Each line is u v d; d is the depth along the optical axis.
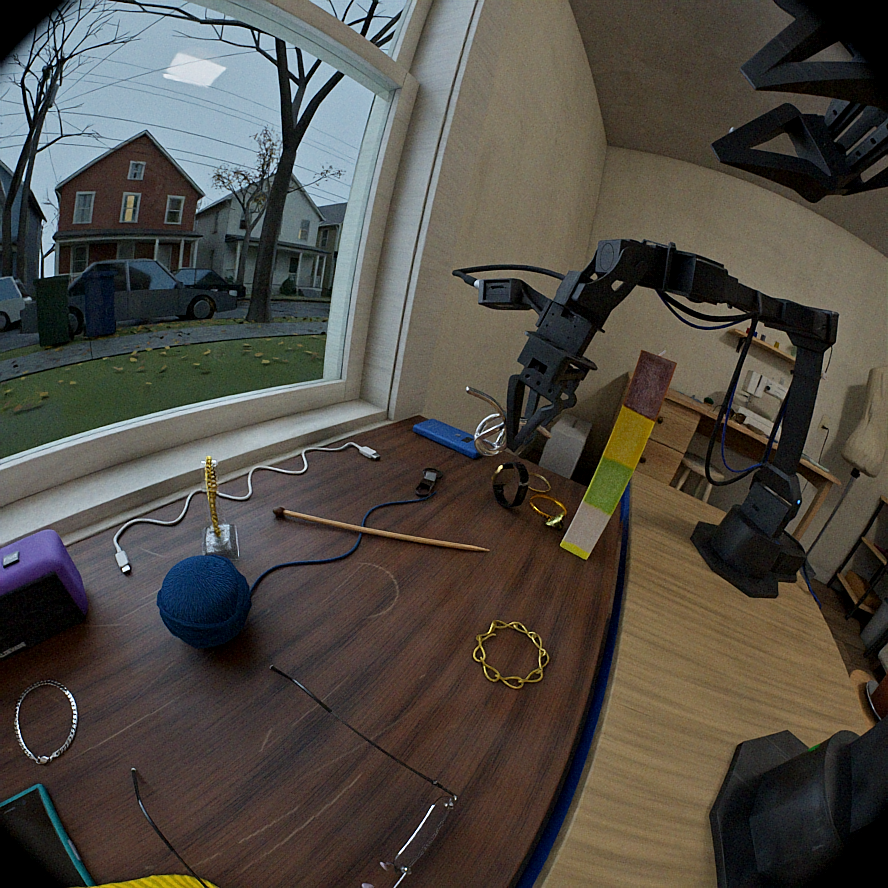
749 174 0.900
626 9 0.334
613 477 0.326
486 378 1.042
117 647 0.143
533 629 0.265
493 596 0.297
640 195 1.400
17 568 0.095
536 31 0.406
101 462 0.273
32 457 0.188
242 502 0.338
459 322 0.754
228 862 0.057
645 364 0.279
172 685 0.142
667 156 1.192
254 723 0.143
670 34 0.358
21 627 0.086
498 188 0.640
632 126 1.069
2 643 0.068
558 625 0.271
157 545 0.243
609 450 0.323
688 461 1.392
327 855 0.080
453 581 0.307
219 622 0.168
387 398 0.637
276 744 0.136
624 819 0.105
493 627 0.260
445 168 0.450
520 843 0.098
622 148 1.326
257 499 0.351
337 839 0.091
